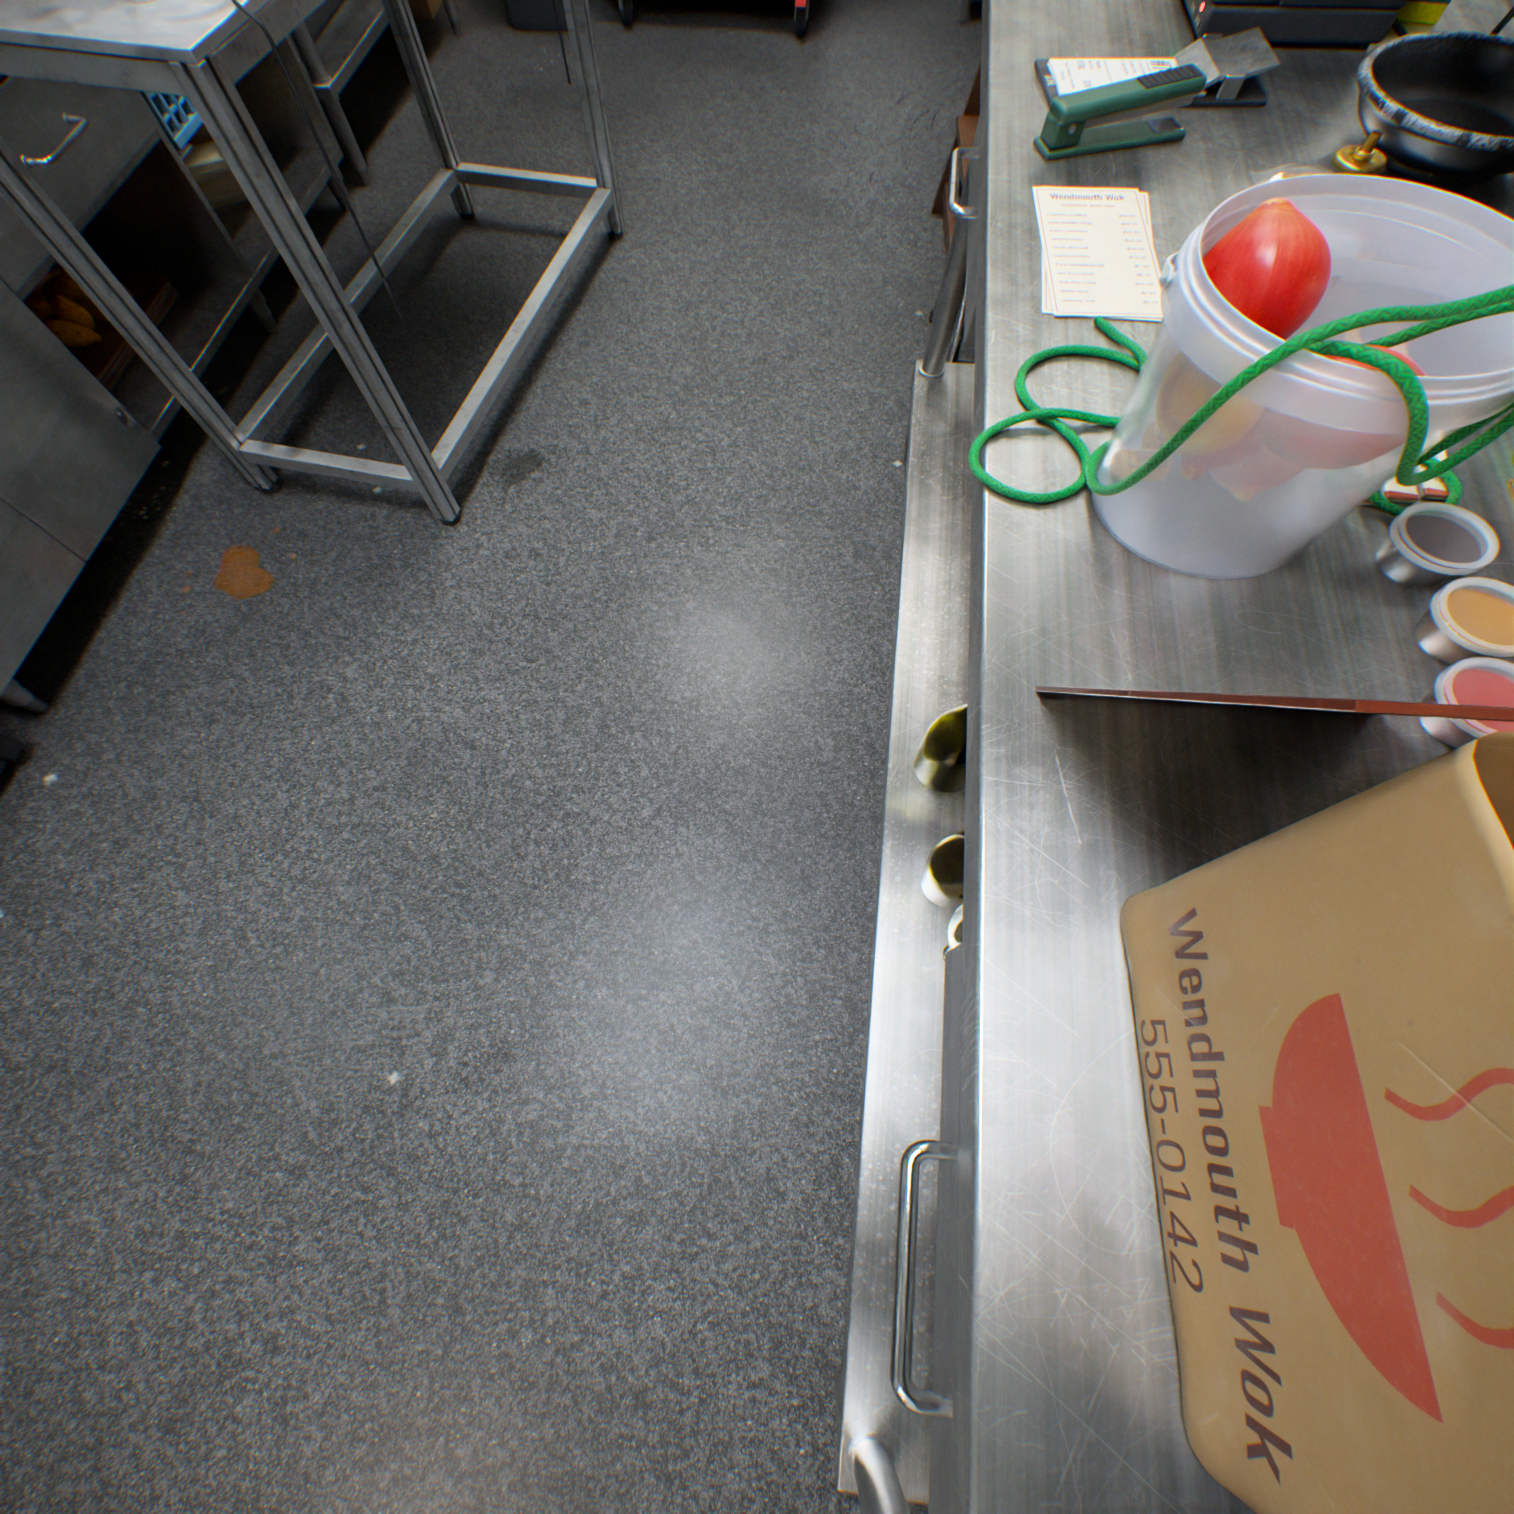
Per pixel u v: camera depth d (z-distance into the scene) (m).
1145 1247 0.387
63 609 1.607
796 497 1.722
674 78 2.506
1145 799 0.491
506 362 1.725
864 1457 0.790
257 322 1.998
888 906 1.080
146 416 1.642
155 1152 1.166
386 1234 1.118
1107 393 0.651
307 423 1.837
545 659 1.542
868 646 1.549
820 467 1.760
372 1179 1.148
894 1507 0.696
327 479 1.758
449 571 1.641
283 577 1.638
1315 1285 0.281
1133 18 0.929
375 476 1.587
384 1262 1.103
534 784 1.424
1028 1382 0.364
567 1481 0.997
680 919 1.313
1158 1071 0.400
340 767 1.443
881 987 1.033
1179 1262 0.367
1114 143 0.801
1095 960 0.448
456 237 2.148
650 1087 1.199
